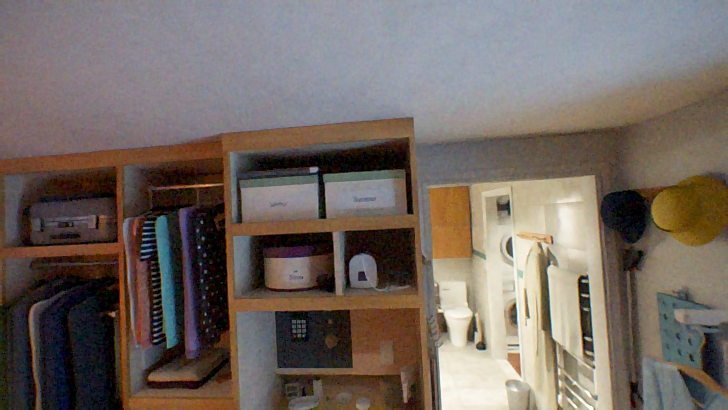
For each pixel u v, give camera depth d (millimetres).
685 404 950
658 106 1244
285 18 577
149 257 1343
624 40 719
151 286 1409
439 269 5032
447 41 685
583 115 1317
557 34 680
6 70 705
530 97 1065
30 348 1449
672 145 1320
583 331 1898
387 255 1731
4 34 578
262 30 610
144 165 1499
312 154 1452
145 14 545
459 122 1325
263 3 534
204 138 1362
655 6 598
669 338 1359
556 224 2301
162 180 1729
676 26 672
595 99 1121
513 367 3754
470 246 4804
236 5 535
